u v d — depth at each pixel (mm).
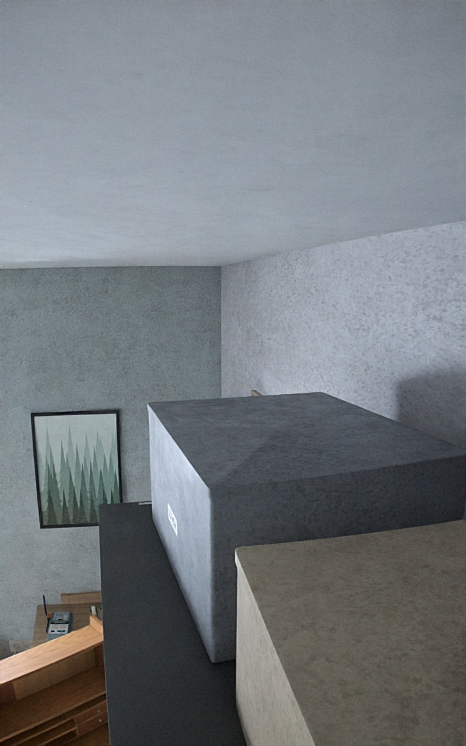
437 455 708
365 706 302
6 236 1100
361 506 671
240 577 521
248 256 1939
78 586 2745
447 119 349
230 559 628
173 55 262
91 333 2572
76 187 620
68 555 2707
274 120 378
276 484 627
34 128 378
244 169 545
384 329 1145
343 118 366
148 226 1029
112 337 2598
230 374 2558
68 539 2694
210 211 844
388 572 476
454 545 521
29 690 1975
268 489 625
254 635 456
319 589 453
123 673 622
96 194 672
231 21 224
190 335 2686
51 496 2633
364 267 1220
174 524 850
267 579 474
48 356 2539
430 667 334
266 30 232
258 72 287
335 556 514
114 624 732
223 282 2631
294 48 252
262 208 811
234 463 694
